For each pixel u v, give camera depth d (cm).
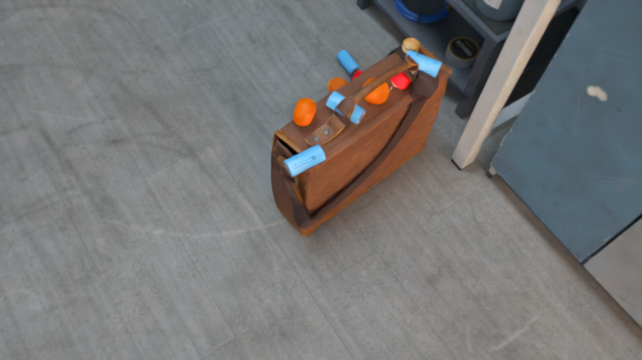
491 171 139.4
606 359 121.6
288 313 123.3
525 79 157.4
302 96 151.5
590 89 99.2
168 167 139.4
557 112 108.4
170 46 157.8
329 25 164.1
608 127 100.0
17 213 132.0
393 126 117.9
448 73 117.3
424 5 157.6
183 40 159.0
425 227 134.5
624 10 87.2
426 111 124.5
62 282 124.6
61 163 138.7
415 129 127.6
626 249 110.4
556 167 115.9
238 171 139.7
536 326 124.3
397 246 131.9
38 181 136.1
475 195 139.2
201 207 134.6
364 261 129.7
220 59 156.4
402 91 114.4
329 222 134.1
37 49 155.1
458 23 154.8
